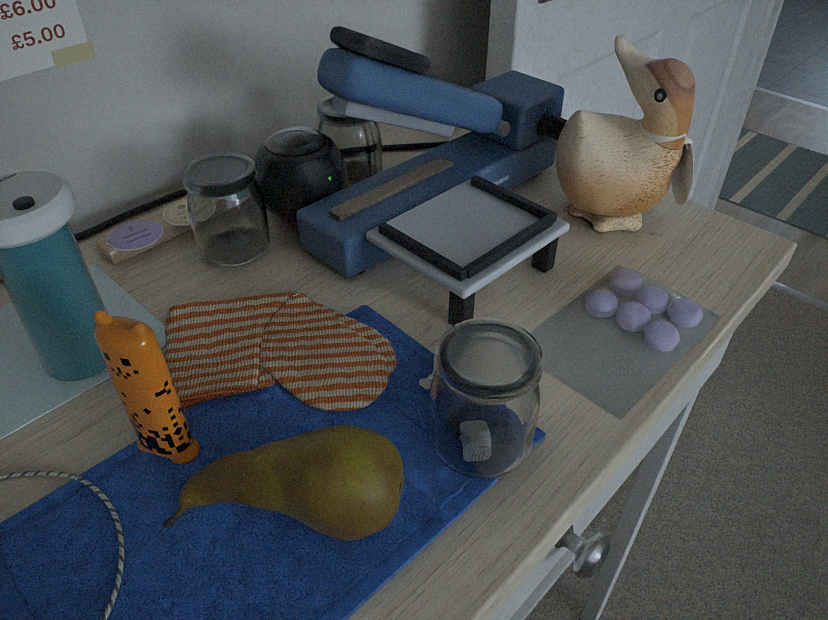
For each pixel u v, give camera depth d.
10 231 0.366
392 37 0.807
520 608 0.932
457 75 0.935
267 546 0.357
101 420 0.430
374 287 0.541
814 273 1.854
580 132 0.549
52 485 0.391
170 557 0.352
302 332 0.483
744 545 1.203
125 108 0.599
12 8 0.492
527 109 0.606
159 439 0.382
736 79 1.407
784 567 1.169
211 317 0.490
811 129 2.601
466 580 0.348
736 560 1.180
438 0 0.836
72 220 0.611
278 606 0.332
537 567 0.444
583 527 0.503
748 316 1.707
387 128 0.772
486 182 0.567
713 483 1.309
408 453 0.407
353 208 0.545
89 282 0.433
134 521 0.368
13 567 0.345
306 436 0.350
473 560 0.357
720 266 0.566
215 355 0.468
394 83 0.484
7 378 0.456
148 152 0.637
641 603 1.120
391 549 0.357
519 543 0.365
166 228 0.584
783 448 1.376
